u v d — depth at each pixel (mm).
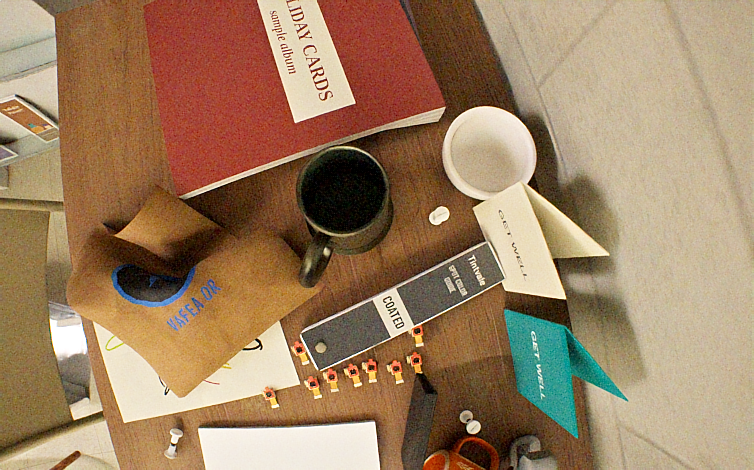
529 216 313
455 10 482
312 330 415
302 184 333
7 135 1046
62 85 473
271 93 414
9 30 770
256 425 429
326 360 412
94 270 375
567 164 396
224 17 425
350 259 449
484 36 478
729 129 191
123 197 456
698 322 244
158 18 426
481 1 475
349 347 413
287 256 421
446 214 416
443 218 416
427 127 464
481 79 471
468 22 480
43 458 1131
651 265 290
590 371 323
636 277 314
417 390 402
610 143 312
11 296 544
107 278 364
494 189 426
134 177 458
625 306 339
